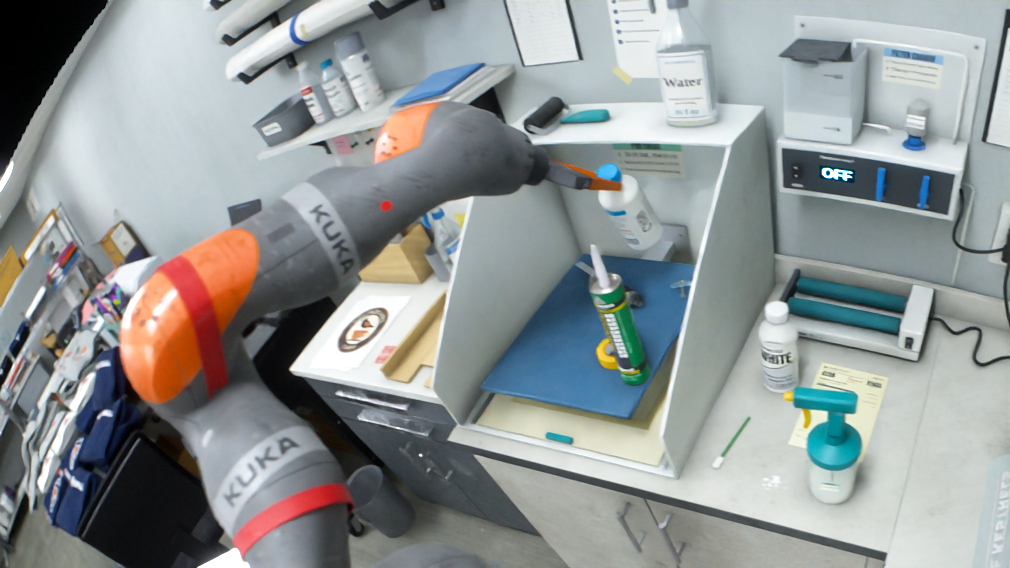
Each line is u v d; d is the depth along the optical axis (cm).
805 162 87.7
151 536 120.7
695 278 84.5
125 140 90.4
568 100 95.5
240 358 42.4
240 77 69.2
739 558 121.0
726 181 82.9
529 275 113.4
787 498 99.1
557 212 114.5
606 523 126.4
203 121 94.6
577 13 77.1
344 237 45.5
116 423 129.1
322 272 45.3
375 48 82.5
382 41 80.9
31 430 124.4
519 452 104.8
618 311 82.8
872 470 101.5
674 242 119.1
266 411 40.5
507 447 105.4
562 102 87.8
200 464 37.8
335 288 49.3
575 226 121.5
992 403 108.5
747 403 108.7
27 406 138.3
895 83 80.2
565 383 98.6
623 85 91.0
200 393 37.8
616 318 83.7
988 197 95.3
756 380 111.4
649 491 100.3
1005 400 108.9
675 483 100.8
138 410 136.5
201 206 134.1
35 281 172.0
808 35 75.8
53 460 126.8
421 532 199.6
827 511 97.9
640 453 102.4
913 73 77.7
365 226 47.0
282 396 140.4
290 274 41.5
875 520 97.0
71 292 151.1
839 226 111.2
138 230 148.9
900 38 72.7
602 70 88.3
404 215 50.0
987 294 115.3
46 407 135.6
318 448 44.2
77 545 201.0
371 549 196.5
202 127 96.9
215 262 33.3
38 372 142.1
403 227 51.5
